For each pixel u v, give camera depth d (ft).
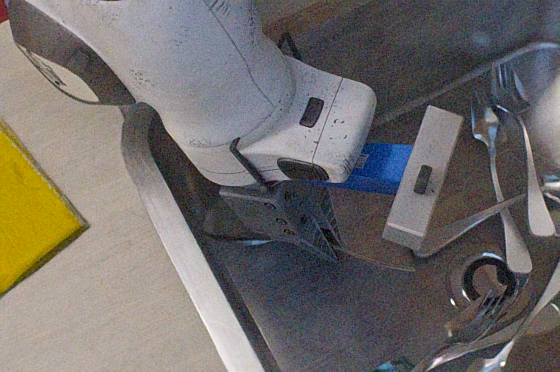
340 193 2.575
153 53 1.625
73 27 1.745
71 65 1.720
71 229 1.998
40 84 2.211
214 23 1.634
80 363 1.880
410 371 2.272
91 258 1.987
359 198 2.563
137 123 2.130
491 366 2.295
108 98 1.839
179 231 1.994
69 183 2.078
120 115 2.150
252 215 2.127
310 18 2.225
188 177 2.399
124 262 1.976
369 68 2.454
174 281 1.946
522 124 2.545
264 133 1.852
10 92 2.208
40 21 1.791
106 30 1.612
